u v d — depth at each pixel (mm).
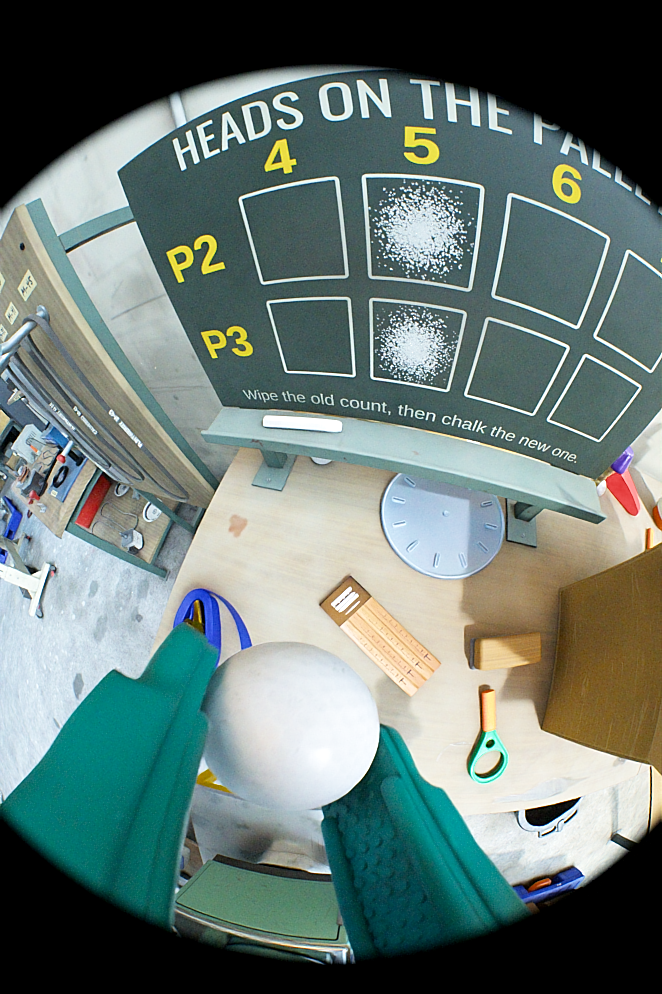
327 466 458
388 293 150
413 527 387
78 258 244
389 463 252
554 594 311
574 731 160
